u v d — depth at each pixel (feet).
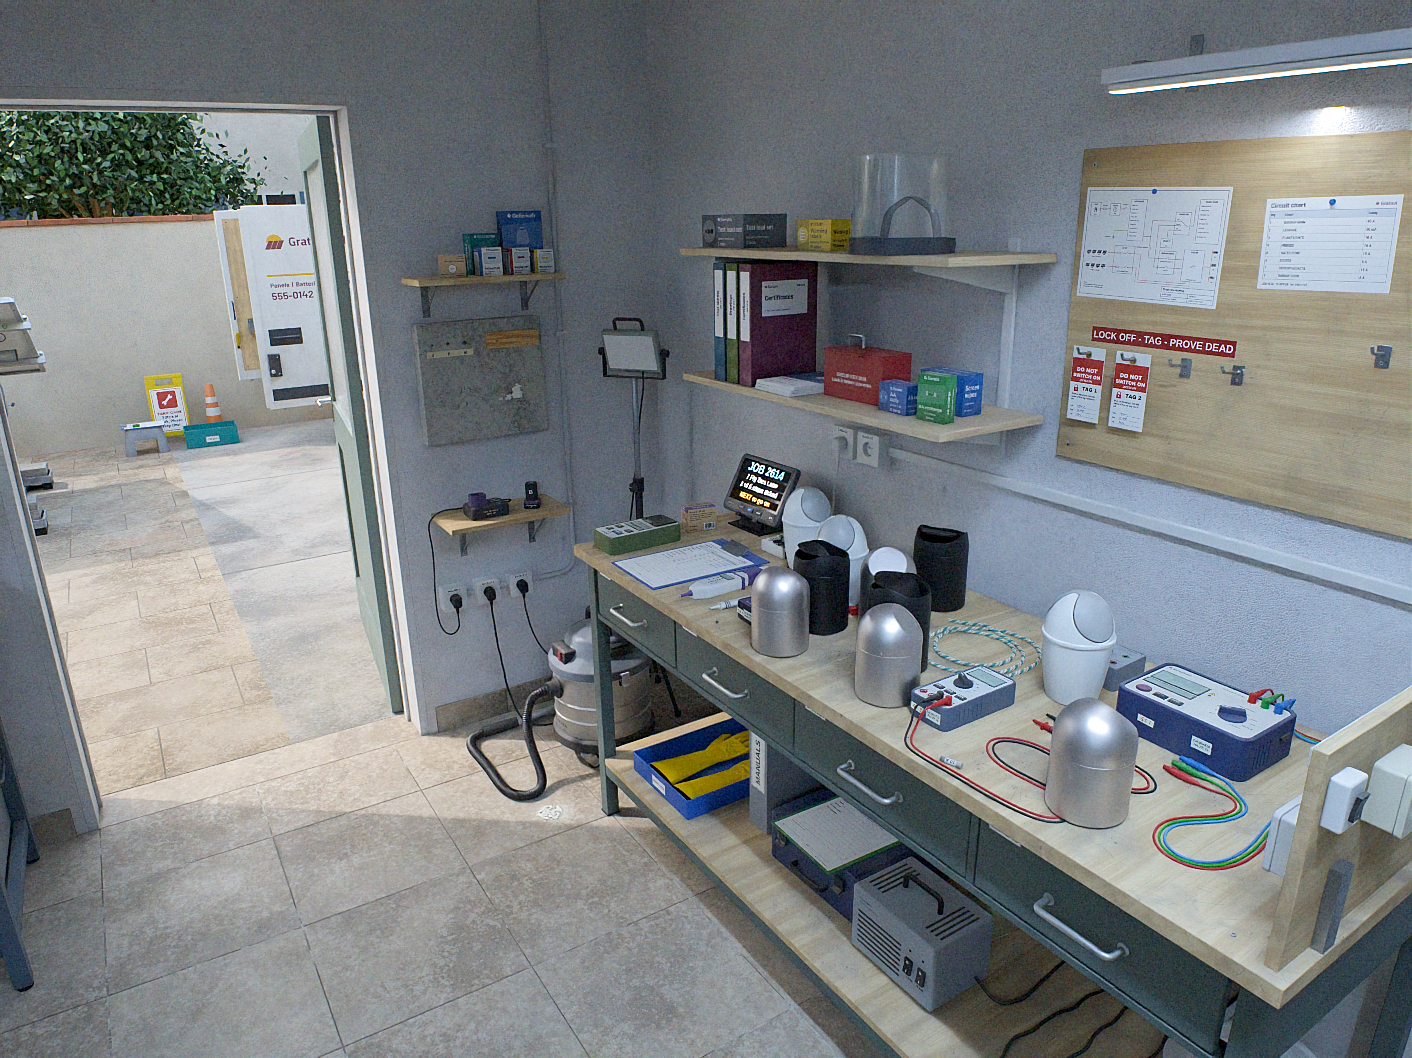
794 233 8.723
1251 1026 3.766
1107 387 6.223
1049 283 6.501
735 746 9.211
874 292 7.978
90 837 9.100
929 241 6.218
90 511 19.809
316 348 20.981
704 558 8.172
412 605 10.438
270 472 22.677
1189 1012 4.027
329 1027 6.903
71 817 9.040
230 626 13.958
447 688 10.923
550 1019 6.970
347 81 8.761
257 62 8.326
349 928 7.903
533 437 10.709
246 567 16.374
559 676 10.014
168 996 7.180
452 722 11.025
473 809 9.521
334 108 8.970
